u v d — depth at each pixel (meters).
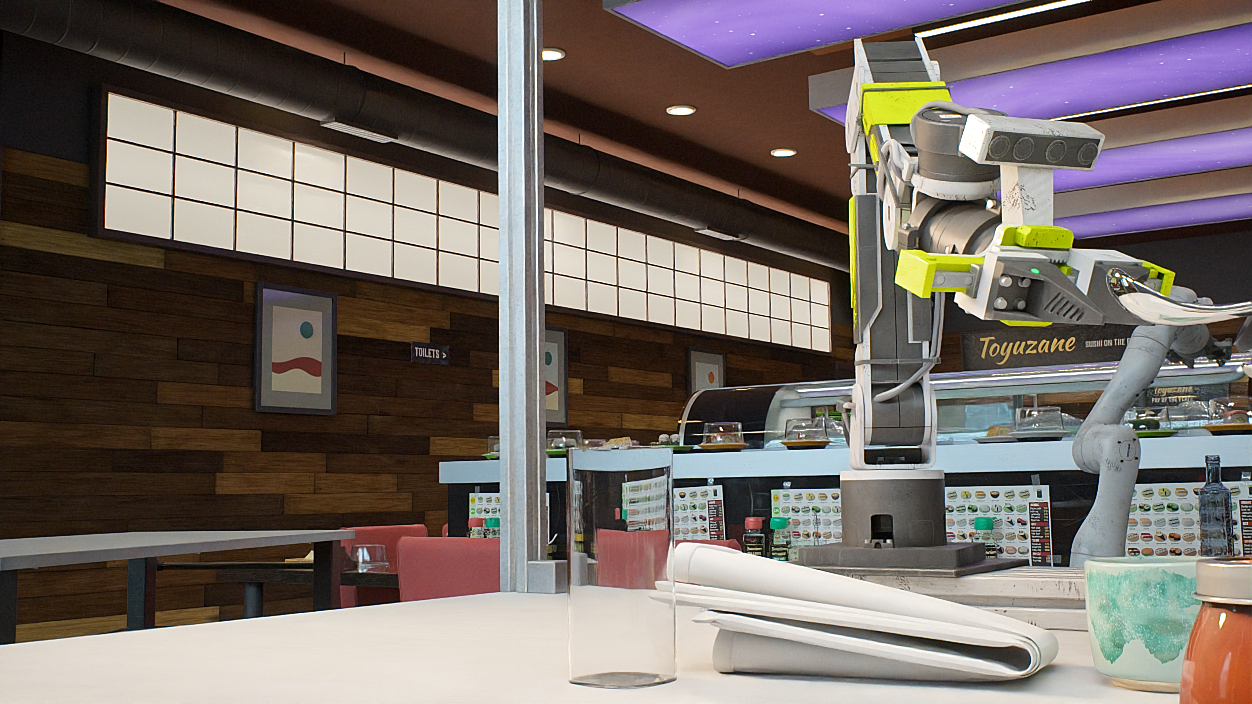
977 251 0.854
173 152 5.924
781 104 7.099
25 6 4.749
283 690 0.780
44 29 4.861
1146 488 3.100
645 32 5.957
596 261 8.518
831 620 0.783
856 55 1.186
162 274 5.913
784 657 0.807
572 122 7.386
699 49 5.310
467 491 4.334
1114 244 11.365
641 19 4.963
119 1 5.043
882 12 4.927
